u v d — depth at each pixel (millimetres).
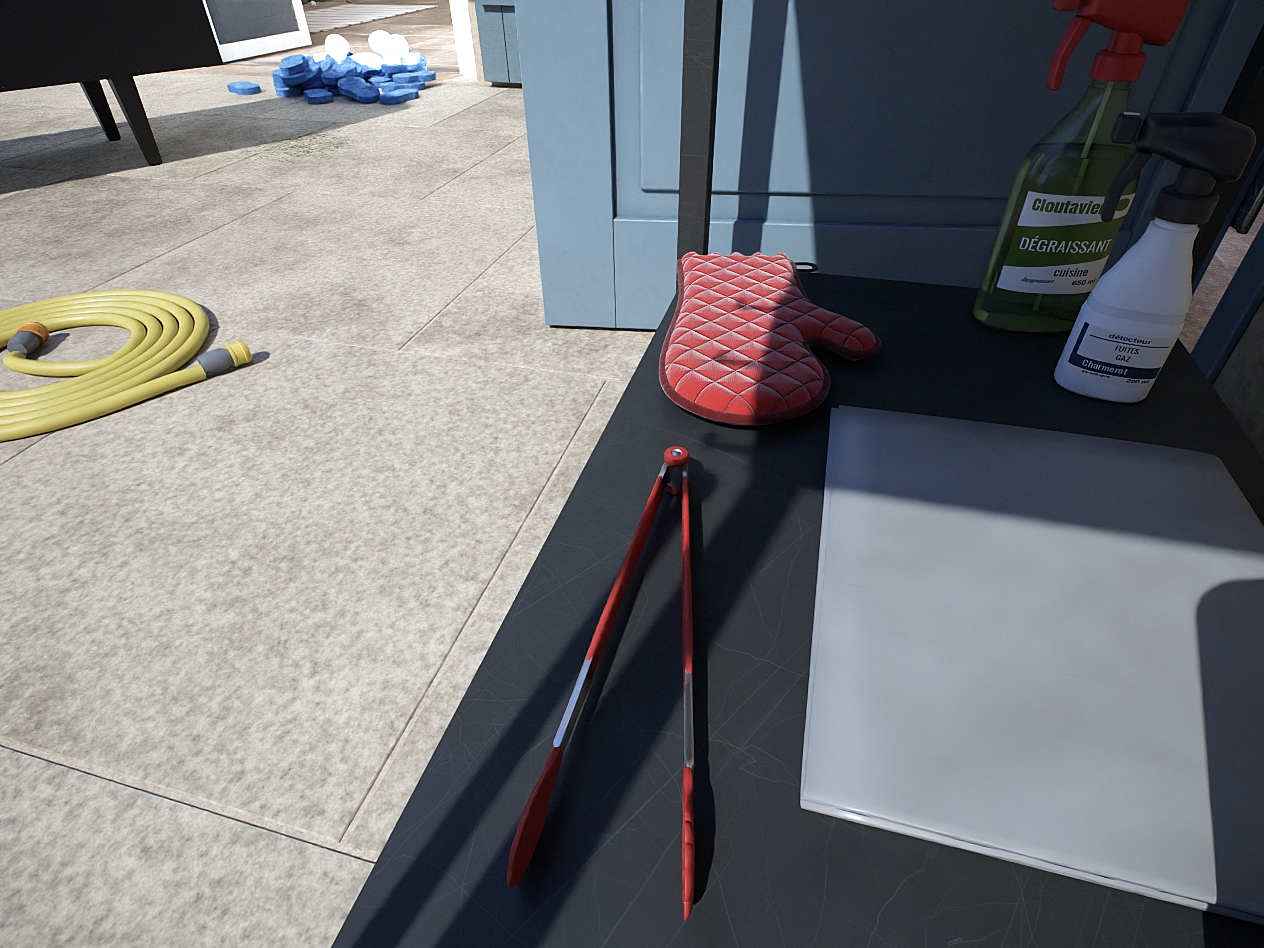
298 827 468
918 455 474
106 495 741
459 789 308
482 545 676
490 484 748
